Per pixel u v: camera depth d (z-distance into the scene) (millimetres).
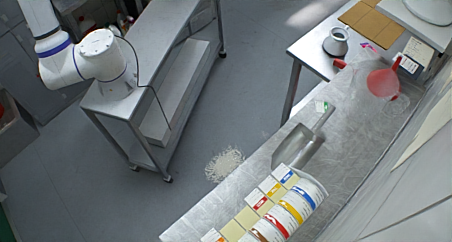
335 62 1222
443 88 432
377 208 274
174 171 2013
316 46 1325
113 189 1964
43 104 2122
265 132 2128
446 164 163
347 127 740
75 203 1919
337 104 778
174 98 1932
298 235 612
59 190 1974
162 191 1943
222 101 2287
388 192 284
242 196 666
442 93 416
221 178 1969
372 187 435
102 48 1061
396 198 230
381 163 589
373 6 1465
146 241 1774
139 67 1376
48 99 2132
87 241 1779
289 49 1321
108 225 1834
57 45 1018
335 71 1243
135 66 1381
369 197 383
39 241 1778
